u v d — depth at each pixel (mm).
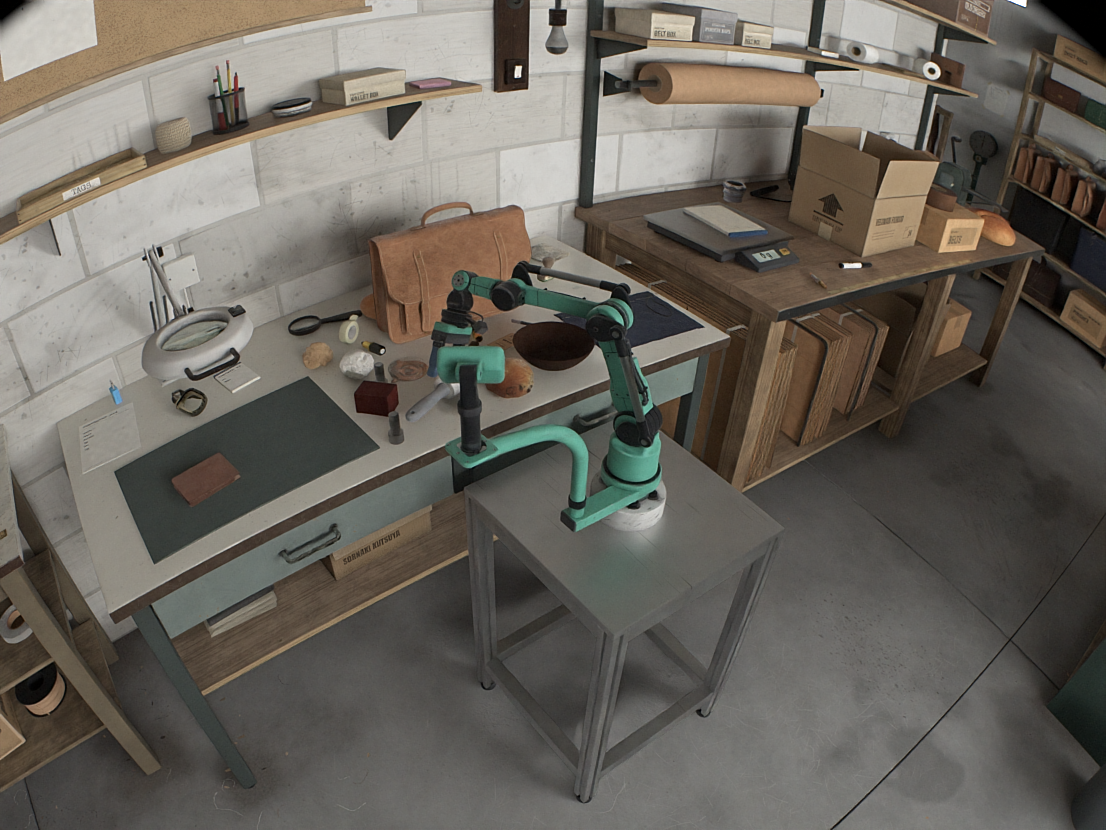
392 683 2016
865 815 1791
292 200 1488
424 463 1385
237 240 1479
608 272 1858
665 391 1723
